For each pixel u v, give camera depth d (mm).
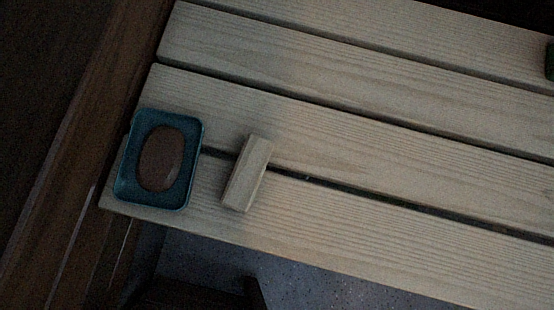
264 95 358
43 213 235
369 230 323
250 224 318
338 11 396
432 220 330
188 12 382
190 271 821
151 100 348
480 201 339
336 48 381
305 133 348
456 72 384
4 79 166
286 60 372
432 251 321
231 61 367
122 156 307
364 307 823
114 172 324
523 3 953
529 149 360
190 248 837
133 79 345
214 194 324
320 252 314
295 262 843
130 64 321
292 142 345
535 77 387
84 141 268
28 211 217
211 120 346
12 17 161
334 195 331
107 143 315
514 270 321
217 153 913
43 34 186
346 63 376
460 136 366
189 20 379
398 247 320
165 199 316
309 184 333
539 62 393
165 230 816
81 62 233
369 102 364
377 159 345
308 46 379
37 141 206
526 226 335
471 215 337
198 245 840
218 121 346
